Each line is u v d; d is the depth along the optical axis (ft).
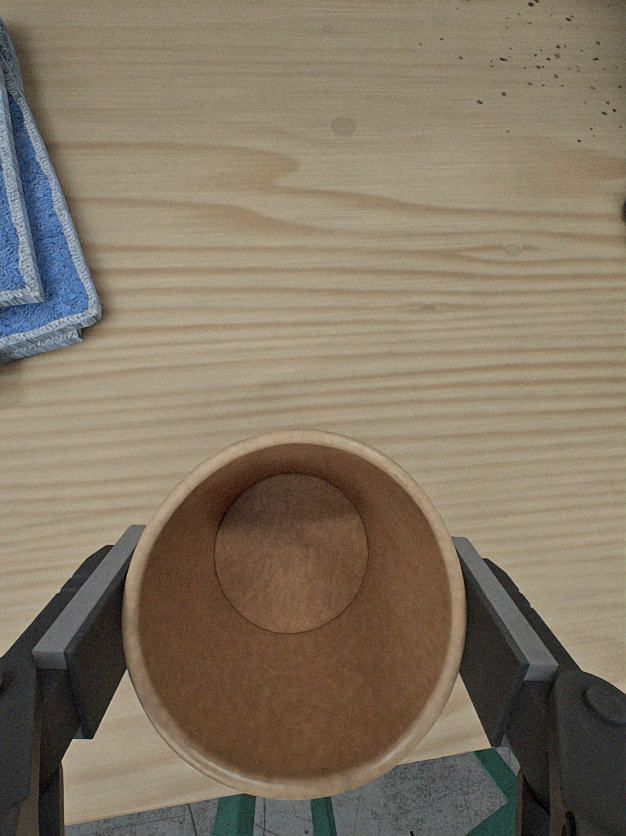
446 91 0.546
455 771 3.068
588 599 0.441
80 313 0.419
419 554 0.289
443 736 0.404
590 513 0.458
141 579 0.234
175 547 0.282
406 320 0.481
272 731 0.258
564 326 0.498
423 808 3.005
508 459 0.461
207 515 0.336
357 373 0.463
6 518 0.404
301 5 0.550
